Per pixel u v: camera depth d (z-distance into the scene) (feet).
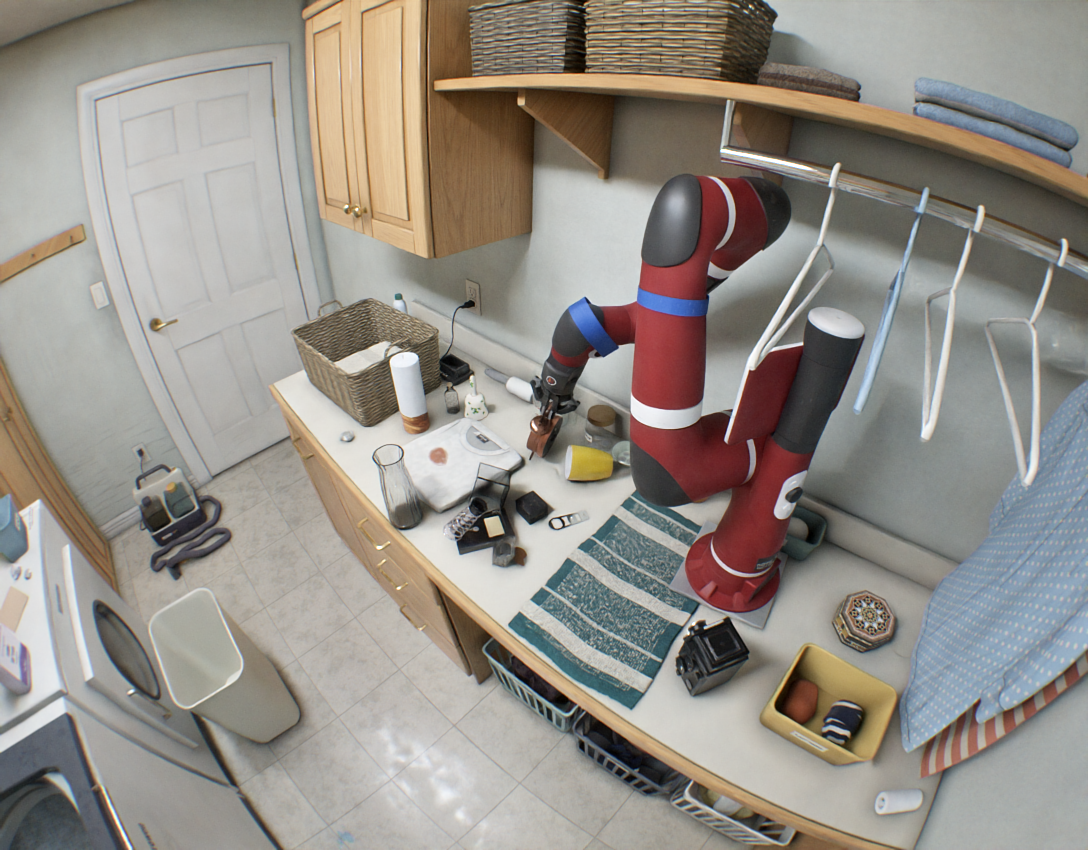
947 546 2.616
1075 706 0.893
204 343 5.805
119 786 0.853
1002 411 2.129
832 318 1.875
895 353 2.467
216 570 5.010
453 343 5.345
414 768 3.479
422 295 5.512
